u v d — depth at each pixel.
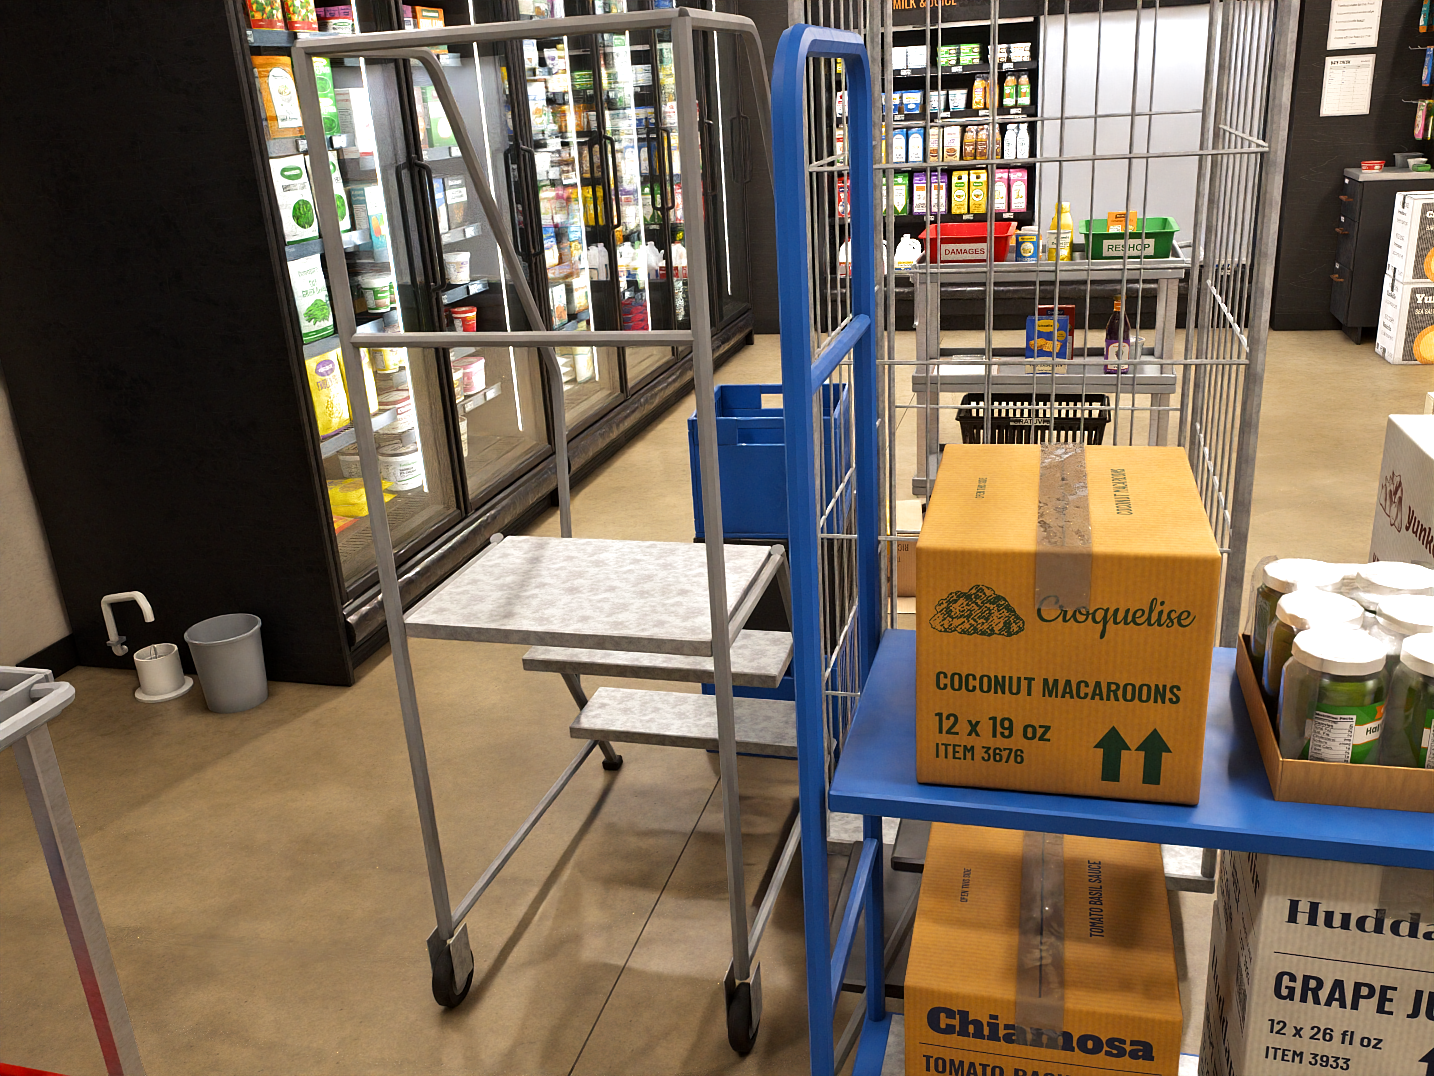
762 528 2.765
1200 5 6.797
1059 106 7.164
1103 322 7.529
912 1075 1.349
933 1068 1.338
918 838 1.821
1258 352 1.807
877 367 2.754
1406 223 6.102
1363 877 1.157
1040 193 2.544
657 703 2.725
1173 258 3.958
